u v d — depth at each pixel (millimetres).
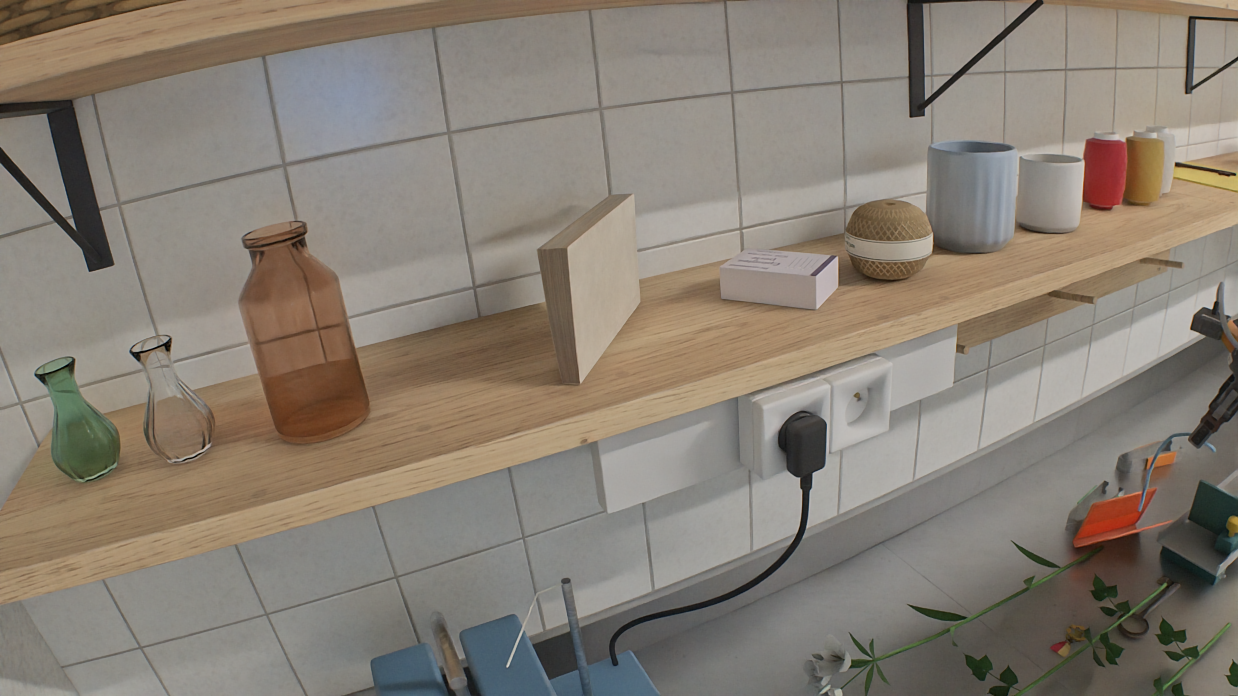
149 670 673
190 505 433
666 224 762
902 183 878
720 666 889
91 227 531
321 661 758
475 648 639
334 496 448
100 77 381
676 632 949
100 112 511
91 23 308
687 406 538
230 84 550
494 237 692
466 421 511
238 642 709
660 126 724
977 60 739
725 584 956
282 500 434
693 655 913
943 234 753
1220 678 707
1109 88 1005
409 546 759
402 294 672
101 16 342
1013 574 960
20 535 405
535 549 827
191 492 448
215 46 378
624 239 639
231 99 555
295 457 483
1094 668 776
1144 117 1069
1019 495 1126
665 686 868
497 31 629
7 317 523
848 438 605
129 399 592
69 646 627
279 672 740
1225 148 1232
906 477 1065
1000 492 1142
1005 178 706
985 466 1130
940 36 833
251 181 583
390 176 633
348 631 760
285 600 717
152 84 523
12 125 481
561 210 711
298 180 600
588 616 893
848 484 1012
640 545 888
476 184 668
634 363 574
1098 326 1182
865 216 674
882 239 660
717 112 744
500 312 717
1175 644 775
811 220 837
